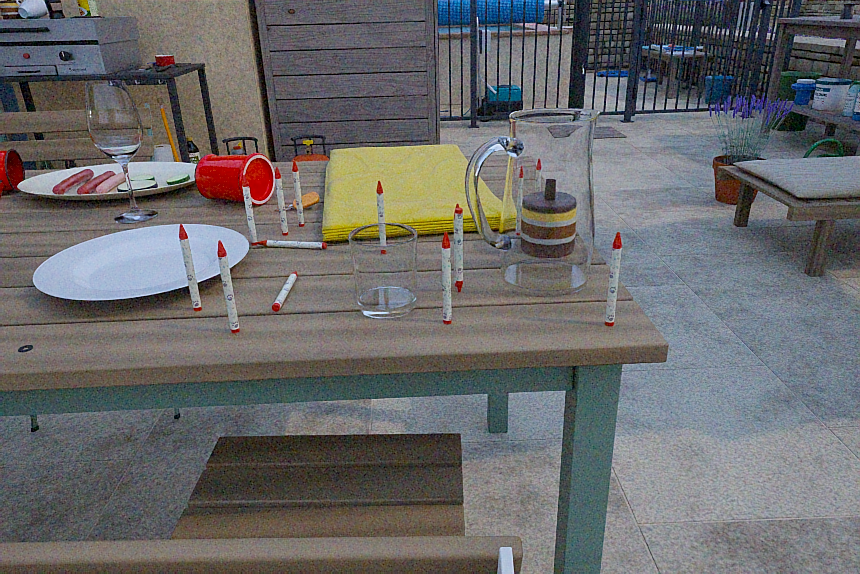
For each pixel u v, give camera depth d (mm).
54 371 649
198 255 916
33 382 653
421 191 1154
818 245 2509
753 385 1877
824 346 2070
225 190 1129
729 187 3411
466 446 1655
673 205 3467
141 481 1570
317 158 3246
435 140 3659
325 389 723
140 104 3472
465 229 980
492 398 1657
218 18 3311
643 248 2899
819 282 2516
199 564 320
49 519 1465
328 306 765
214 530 778
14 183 1296
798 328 2183
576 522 801
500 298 772
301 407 1835
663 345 663
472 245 940
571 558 826
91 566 322
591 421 739
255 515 798
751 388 1863
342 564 320
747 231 3064
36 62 2800
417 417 1775
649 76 8205
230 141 3569
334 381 719
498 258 891
